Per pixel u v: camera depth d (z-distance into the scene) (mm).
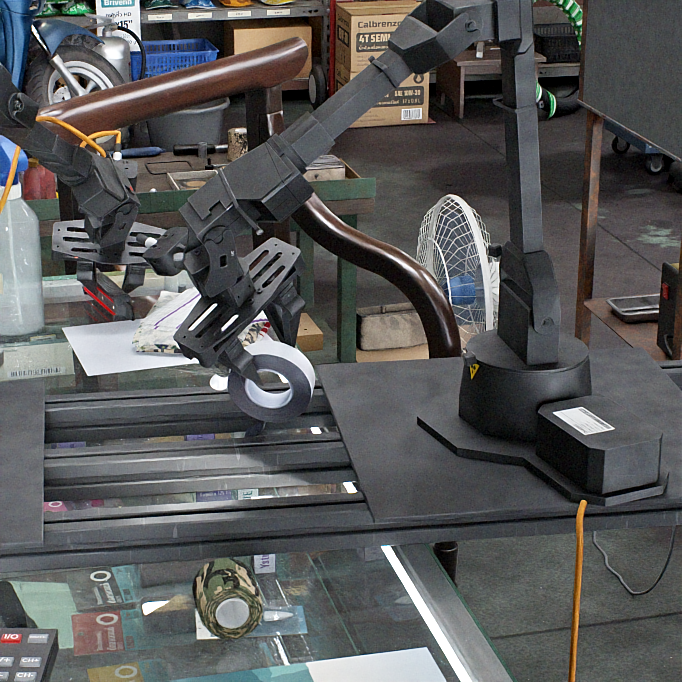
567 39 7982
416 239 5621
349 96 1560
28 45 6175
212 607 1412
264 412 1758
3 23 6132
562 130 7028
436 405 1760
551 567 3521
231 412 1825
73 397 1813
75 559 1539
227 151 4500
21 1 6114
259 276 1689
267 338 2094
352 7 6988
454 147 6756
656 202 6044
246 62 3097
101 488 1672
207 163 4336
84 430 1798
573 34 7985
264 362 1720
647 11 3588
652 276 5278
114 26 6704
